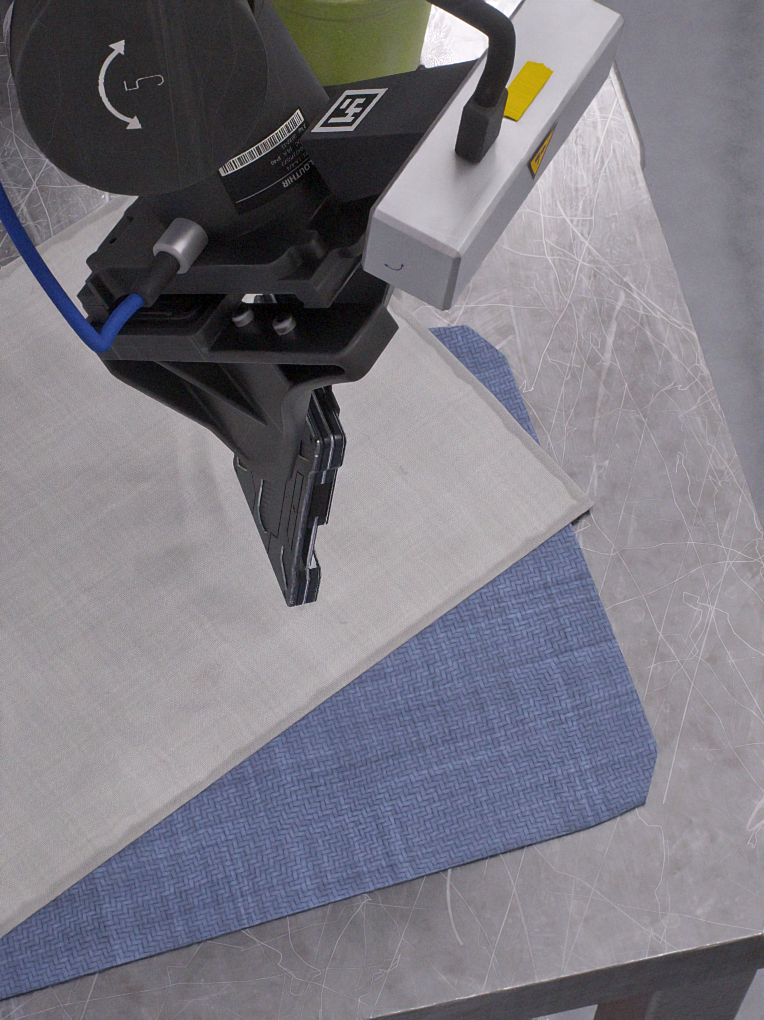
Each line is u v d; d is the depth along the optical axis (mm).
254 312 665
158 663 826
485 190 583
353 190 632
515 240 913
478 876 795
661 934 786
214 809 803
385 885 791
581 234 915
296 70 642
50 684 822
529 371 886
